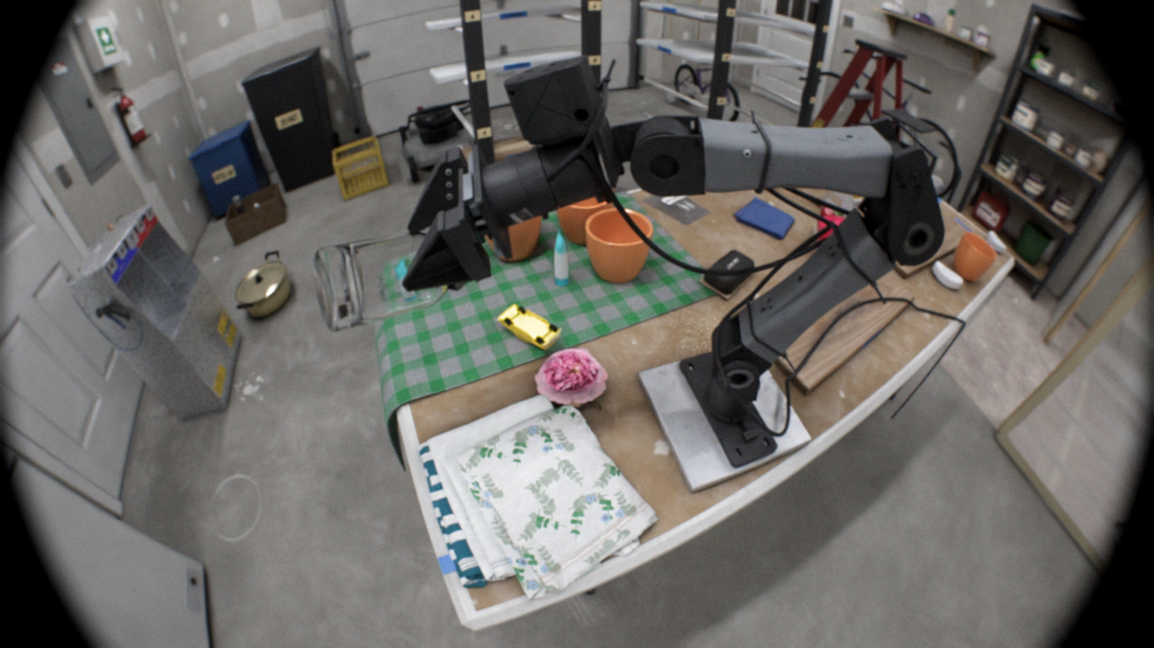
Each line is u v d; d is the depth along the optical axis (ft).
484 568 1.440
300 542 3.521
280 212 7.895
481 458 1.712
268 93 7.245
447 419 1.984
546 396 2.014
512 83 1.021
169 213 6.540
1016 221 6.818
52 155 2.882
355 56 9.296
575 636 3.082
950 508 3.466
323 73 9.308
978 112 6.831
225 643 2.509
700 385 2.008
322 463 4.234
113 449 3.530
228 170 7.974
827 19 3.632
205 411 4.534
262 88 7.081
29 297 2.467
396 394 2.060
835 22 9.692
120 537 1.973
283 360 5.309
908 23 7.518
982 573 2.785
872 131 0.976
